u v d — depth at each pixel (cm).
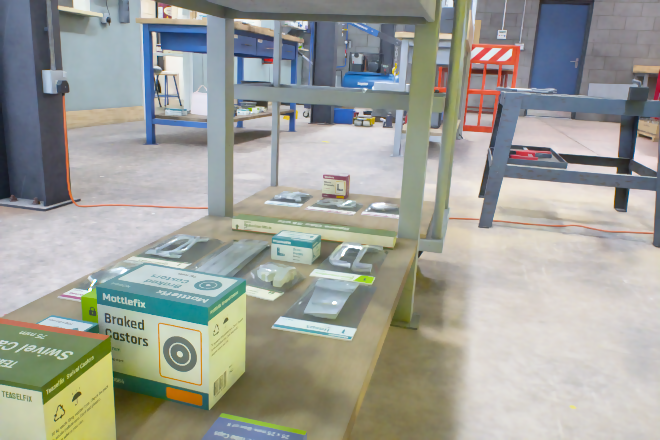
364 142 501.6
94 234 193.9
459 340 129.2
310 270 106.0
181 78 986.7
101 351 49.8
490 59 603.9
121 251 177.9
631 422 100.9
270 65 941.8
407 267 110.8
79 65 492.7
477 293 158.4
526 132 694.2
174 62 1158.4
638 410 104.8
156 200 247.0
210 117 135.8
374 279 102.9
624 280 175.7
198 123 403.4
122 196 251.1
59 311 83.2
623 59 968.2
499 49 599.6
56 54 218.3
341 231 123.1
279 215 153.1
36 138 224.2
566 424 99.3
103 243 184.8
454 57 131.4
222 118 135.0
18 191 232.6
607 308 152.6
